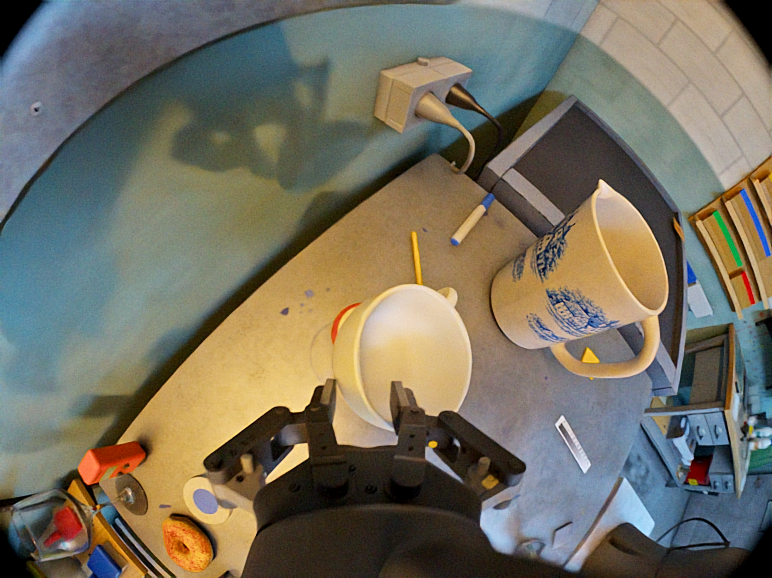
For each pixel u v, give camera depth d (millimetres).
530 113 1071
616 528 299
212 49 105
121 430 281
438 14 205
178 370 295
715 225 561
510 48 385
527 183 476
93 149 85
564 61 728
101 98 62
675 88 409
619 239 261
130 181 128
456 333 216
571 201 524
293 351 332
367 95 268
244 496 72
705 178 526
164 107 112
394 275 386
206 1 65
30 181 51
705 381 731
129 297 192
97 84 54
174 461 251
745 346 574
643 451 1226
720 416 526
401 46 227
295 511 65
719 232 553
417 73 251
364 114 295
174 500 229
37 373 100
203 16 73
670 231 639
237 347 321
